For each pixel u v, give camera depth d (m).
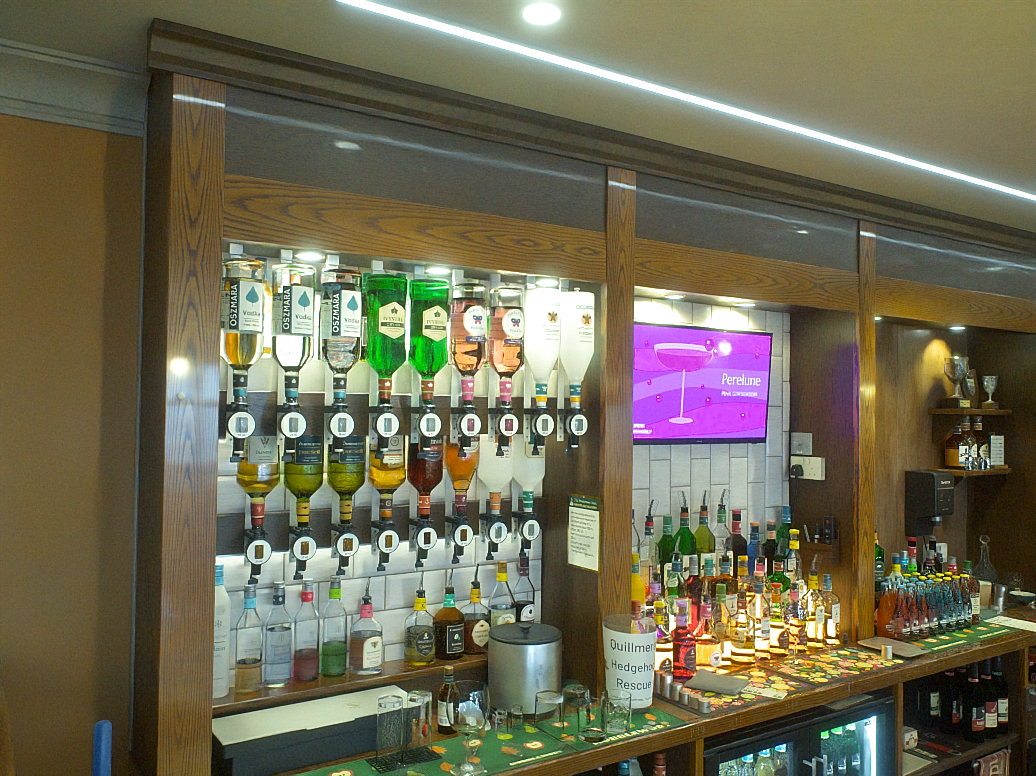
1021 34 1.830
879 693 2.892
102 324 2.130
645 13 1.756
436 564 2.567
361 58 2.003
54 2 1.743
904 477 3.883
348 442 2.260
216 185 1.916
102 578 2.122
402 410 2.303
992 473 3.954
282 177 2.009
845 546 3.226
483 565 2.662
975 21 1.773
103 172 2.136
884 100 2.228
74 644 2.087
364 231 2.114
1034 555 3.959
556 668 2.389
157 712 1.840
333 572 2.389
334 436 2.113
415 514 2.499
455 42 1.909
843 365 3.253
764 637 2.930
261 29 1.856
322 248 2.054
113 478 2.139
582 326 2.482
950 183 3.025
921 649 3.027
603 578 2.511
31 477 2.041
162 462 1.861
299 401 2.147
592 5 1.725
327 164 2.070
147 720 1.949
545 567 2.766
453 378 2.386
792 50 1.927
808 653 3.024
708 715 2.391
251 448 2.128
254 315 1.965
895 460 3.847
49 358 2.065
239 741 1.924
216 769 2.000
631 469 2.573
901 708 2.878
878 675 2.787
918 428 3.948
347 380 2.230
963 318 3.589
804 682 2.693
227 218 1.932
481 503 2.622
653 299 3.061
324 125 2.067
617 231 2.555
